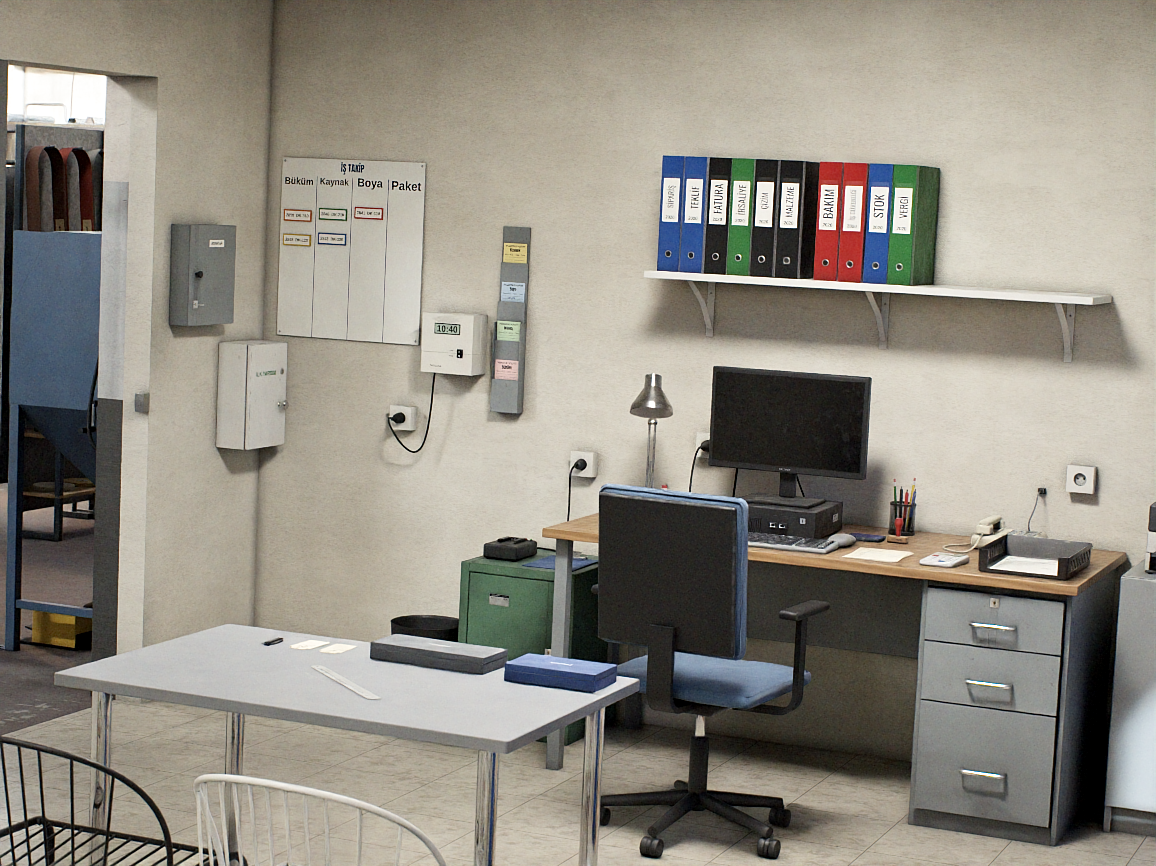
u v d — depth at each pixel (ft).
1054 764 20.788
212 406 25.498
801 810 21.561
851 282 22.592
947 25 22.943
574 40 24.556
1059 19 22.497
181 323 24.479
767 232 22.895
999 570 20.821
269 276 26.275
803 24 23.535
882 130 23.290
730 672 20.256
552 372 24.955
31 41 21.966
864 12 23.270
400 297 25.595
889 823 21.243
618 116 24.421
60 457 35.147
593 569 23.926
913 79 23.122
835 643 23.596
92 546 34.964
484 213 25.134
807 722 24.095
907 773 23.173
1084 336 22.637
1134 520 22.579
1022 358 22.899
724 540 19.233
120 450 24.521
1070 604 20.487
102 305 24.471
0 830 14.429
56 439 27.033
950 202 23.068
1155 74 22.171
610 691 15.079
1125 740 21.072
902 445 23.458
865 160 23.384
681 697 19.813
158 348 24.414
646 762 23.132
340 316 25.916
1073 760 21.206
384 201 25.583
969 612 20.800
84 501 39.743
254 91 25.756
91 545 35.054
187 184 24.664
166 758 22.385
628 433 24.654
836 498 23.782
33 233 26.461
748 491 24.160
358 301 25.810
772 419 22.804
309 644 16.142
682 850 20.044
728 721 24.448
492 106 24.998
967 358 23.121
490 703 14.557
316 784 21.681
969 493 23.218
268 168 26.173
